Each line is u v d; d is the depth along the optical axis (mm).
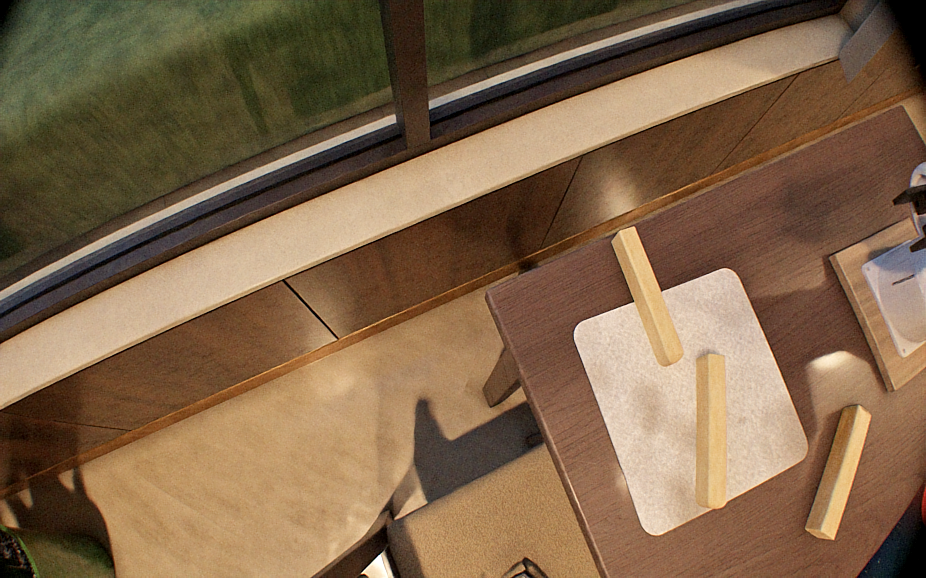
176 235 754
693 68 893
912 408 523
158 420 1157
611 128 848
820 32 940
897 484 496
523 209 981
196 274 763
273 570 1141
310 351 1205
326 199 803
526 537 752
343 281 911
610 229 1403
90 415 935
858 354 544
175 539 1156
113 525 1160
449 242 966
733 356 541
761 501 496
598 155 903
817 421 521
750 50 913
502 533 753
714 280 569
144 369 862
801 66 906
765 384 532
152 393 985
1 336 712
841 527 485
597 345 545
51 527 1149
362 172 801
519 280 570
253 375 1177
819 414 523
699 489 490
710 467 477
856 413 496
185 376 984
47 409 814
